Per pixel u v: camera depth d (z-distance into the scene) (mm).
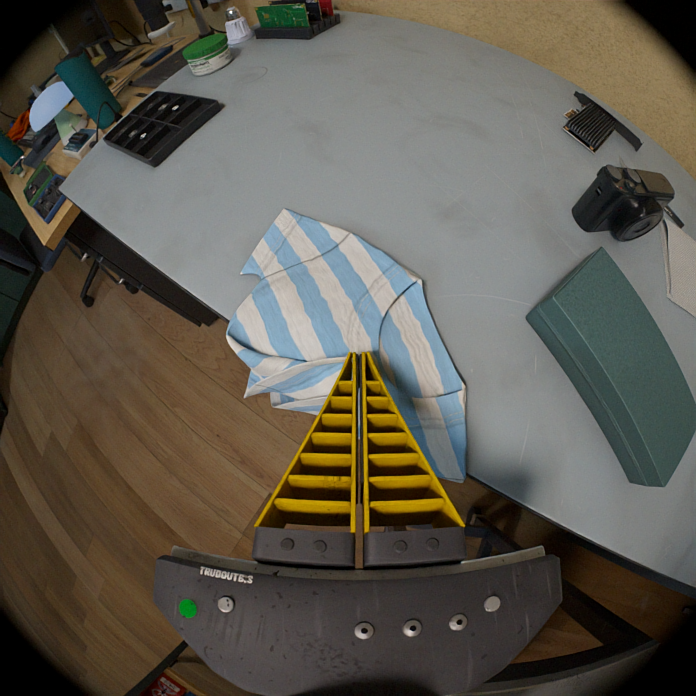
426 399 191
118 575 857
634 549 154
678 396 144
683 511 152
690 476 160
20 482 964
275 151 263
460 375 203
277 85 297
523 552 95
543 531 836
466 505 888
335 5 383
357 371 167
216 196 254
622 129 249
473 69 293
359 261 217
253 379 294
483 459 189
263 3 414
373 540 97
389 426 147
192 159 272
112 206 268
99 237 494
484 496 890
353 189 245
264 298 201
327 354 198
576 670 123
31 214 383
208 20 492
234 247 238
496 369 203
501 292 215
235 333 200
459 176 243
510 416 194
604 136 237
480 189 239
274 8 287
